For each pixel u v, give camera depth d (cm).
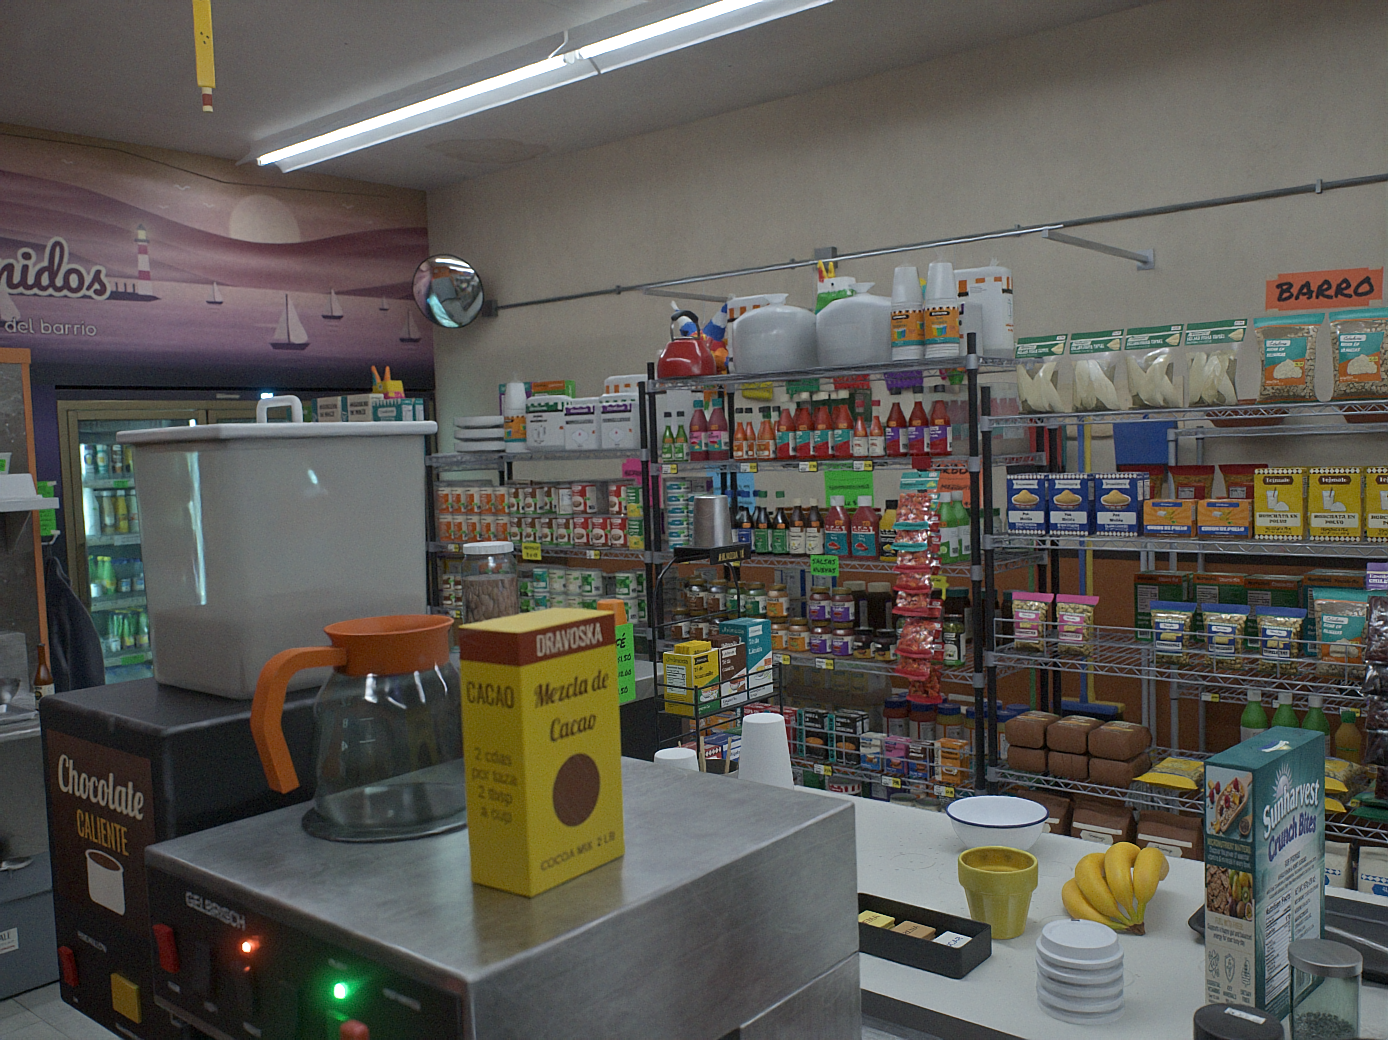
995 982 145.2
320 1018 83.4
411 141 657.2
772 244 610.1
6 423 445.4
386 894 87.0
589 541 436.5
